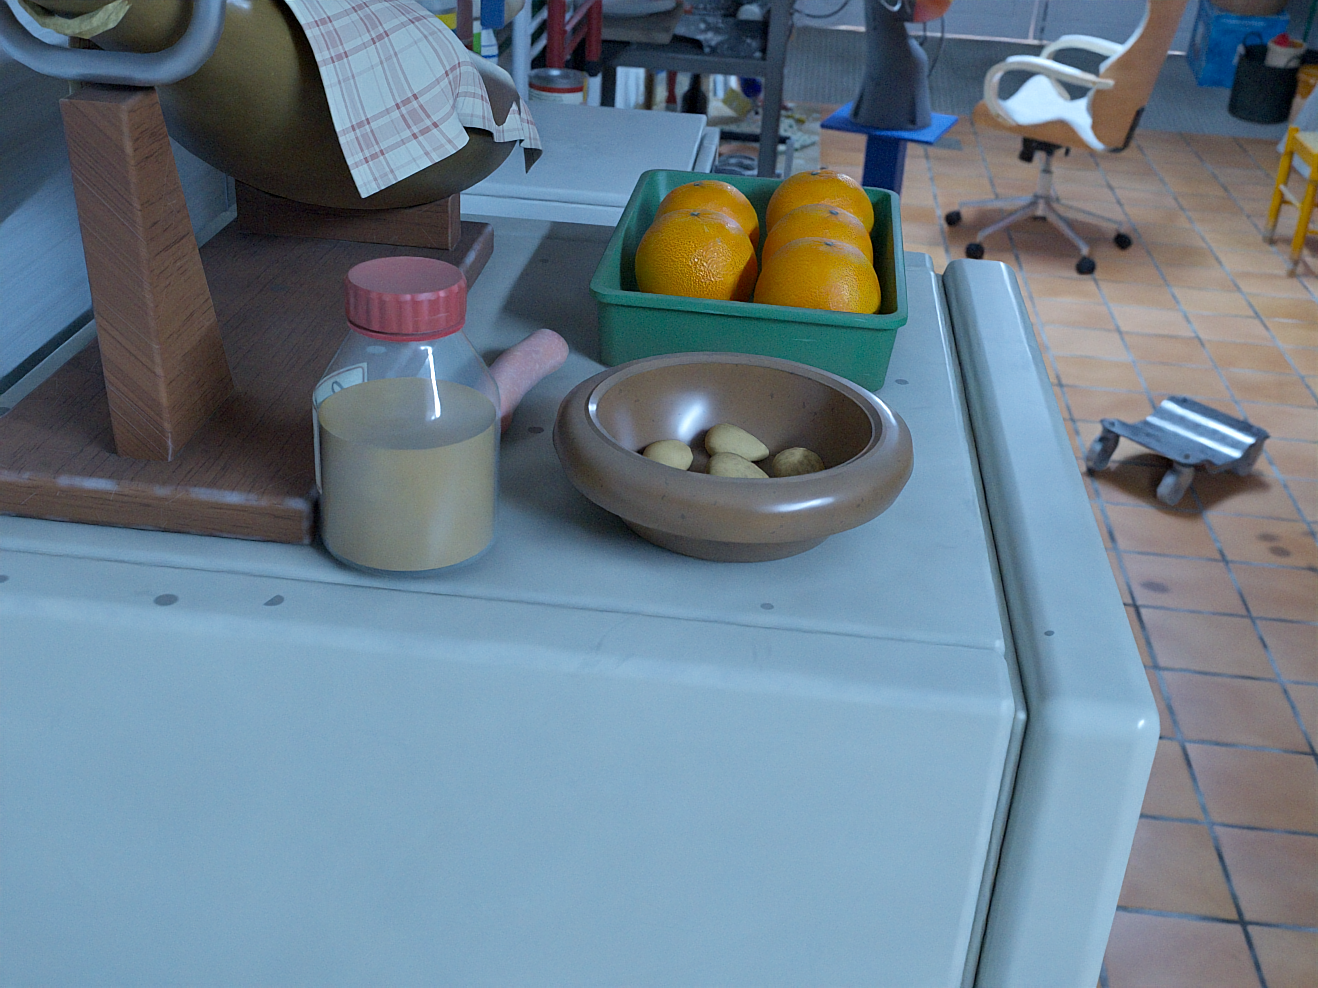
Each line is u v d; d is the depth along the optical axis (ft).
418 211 3.211
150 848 2.269
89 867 2.298
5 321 2.953
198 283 2.338
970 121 25.193
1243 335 16.928
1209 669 10.850
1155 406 15.023
